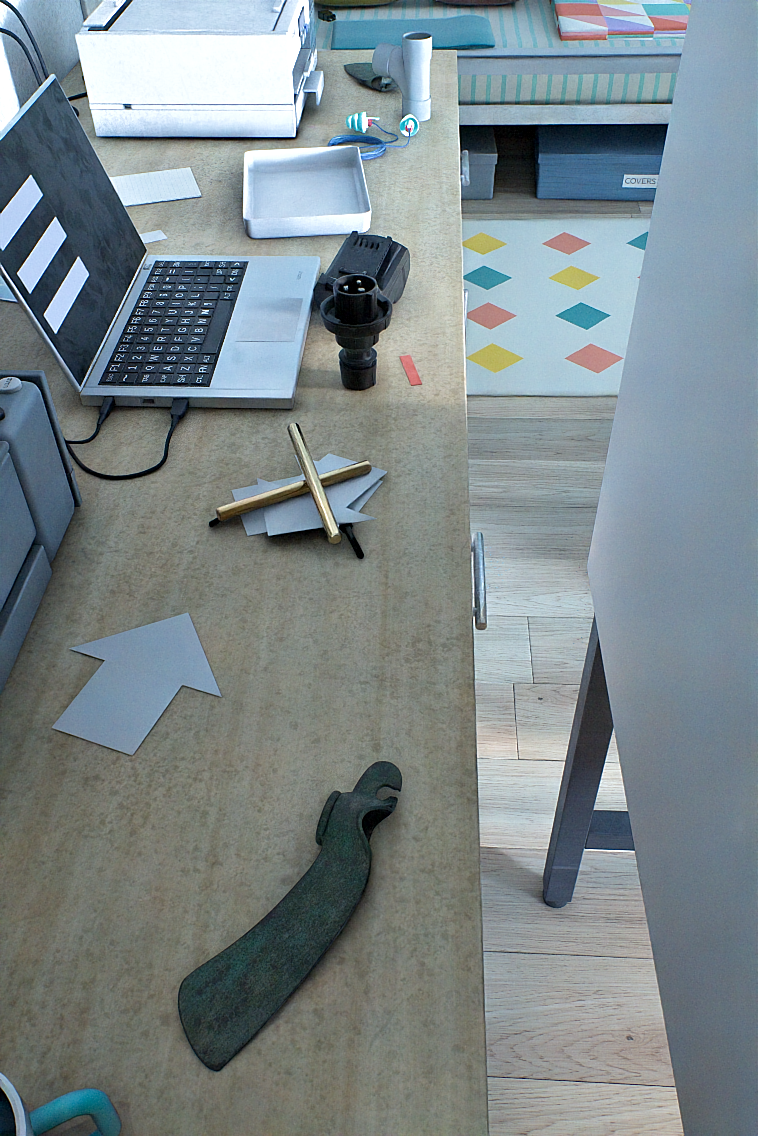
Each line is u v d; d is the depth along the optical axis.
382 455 0.945
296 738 0.701
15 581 0.771
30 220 0.977
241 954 0.578
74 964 0.584
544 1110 1.348
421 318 1.136
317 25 3.450
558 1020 1.433
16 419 0.752
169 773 0.681
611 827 1.413
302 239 1.293
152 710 0.720
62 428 0.987
